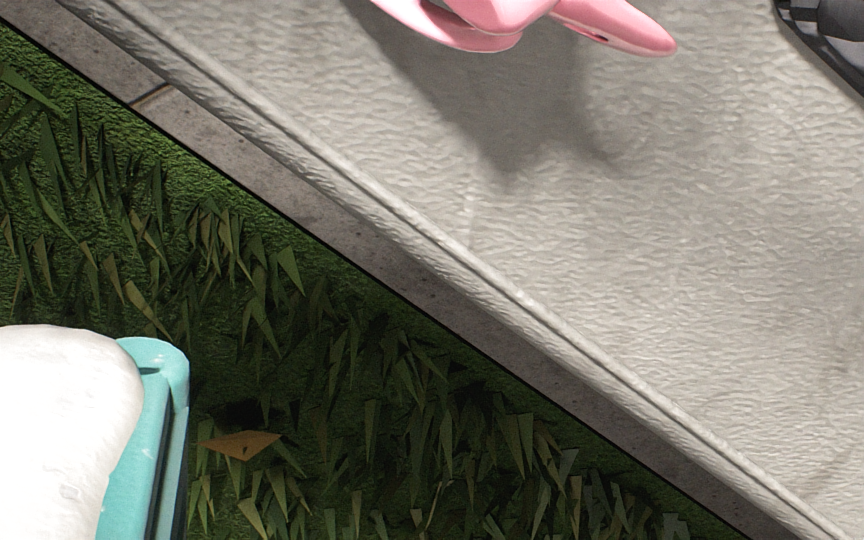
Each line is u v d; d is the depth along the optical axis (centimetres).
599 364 28.6
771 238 25.8
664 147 24.1
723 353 28.4
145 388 7.4
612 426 174.2
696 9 21.9
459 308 157.1
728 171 24.6
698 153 24.2
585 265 26.3
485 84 23.0
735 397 29.5
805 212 25.3
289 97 23.2
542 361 164.4
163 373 7.5
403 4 20.5
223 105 23.5
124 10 21.7
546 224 25.5
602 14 18.7
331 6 21.8
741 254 26.2
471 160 24.3
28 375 7.0
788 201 25.1
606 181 24.7
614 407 171.2
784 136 23.9
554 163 24.4
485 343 161.8
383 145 24.0
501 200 25.0
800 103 23.4
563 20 19.3
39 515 6.4
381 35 22.3
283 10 21.9
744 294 27.0
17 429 6.7
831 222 25.5
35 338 7.3
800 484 31.9
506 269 26.4
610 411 171.8
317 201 144.3
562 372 166.0
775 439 30.6
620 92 23.2
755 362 28.6
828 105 23.4
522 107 23.4
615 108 23.4
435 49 22.5
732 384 29.1
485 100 23.3
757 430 30.4
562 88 23.1
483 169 24.5
